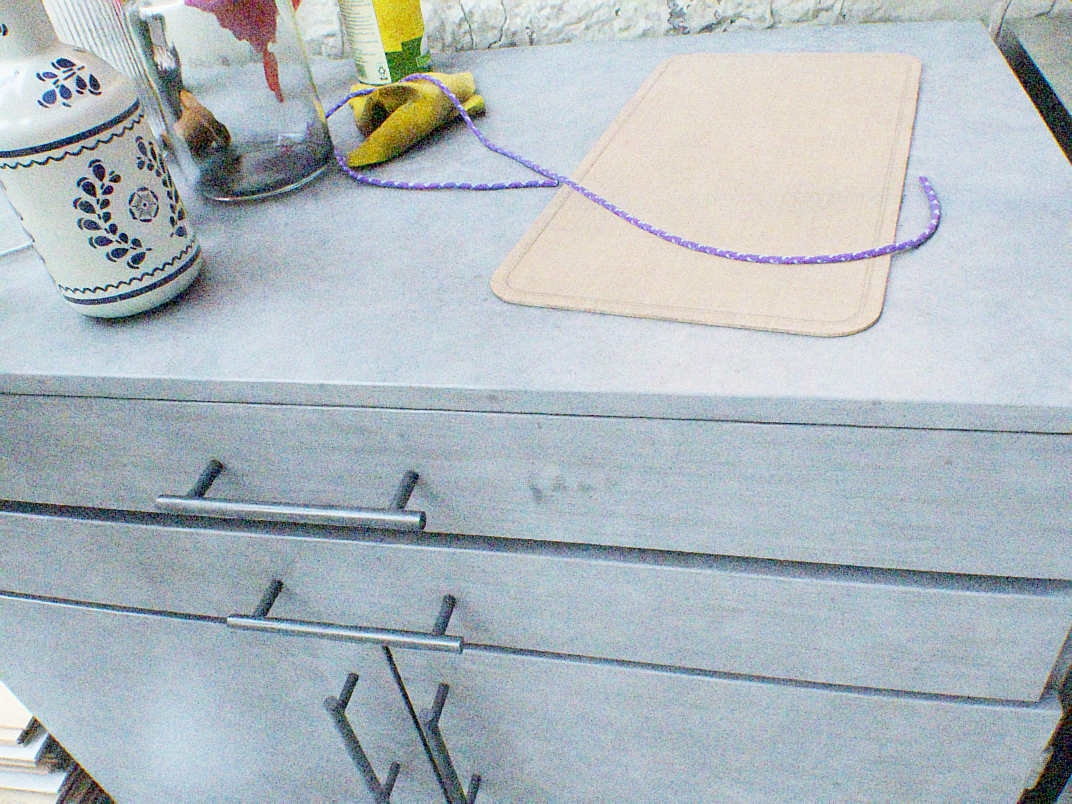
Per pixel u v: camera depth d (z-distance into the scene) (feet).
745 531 1.523
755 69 2.390
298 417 1.580
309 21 3.037
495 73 2.696
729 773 2.083
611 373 1.409
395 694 2.182
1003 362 1.300
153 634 2.250
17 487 1.936
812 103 2.150
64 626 2.338
